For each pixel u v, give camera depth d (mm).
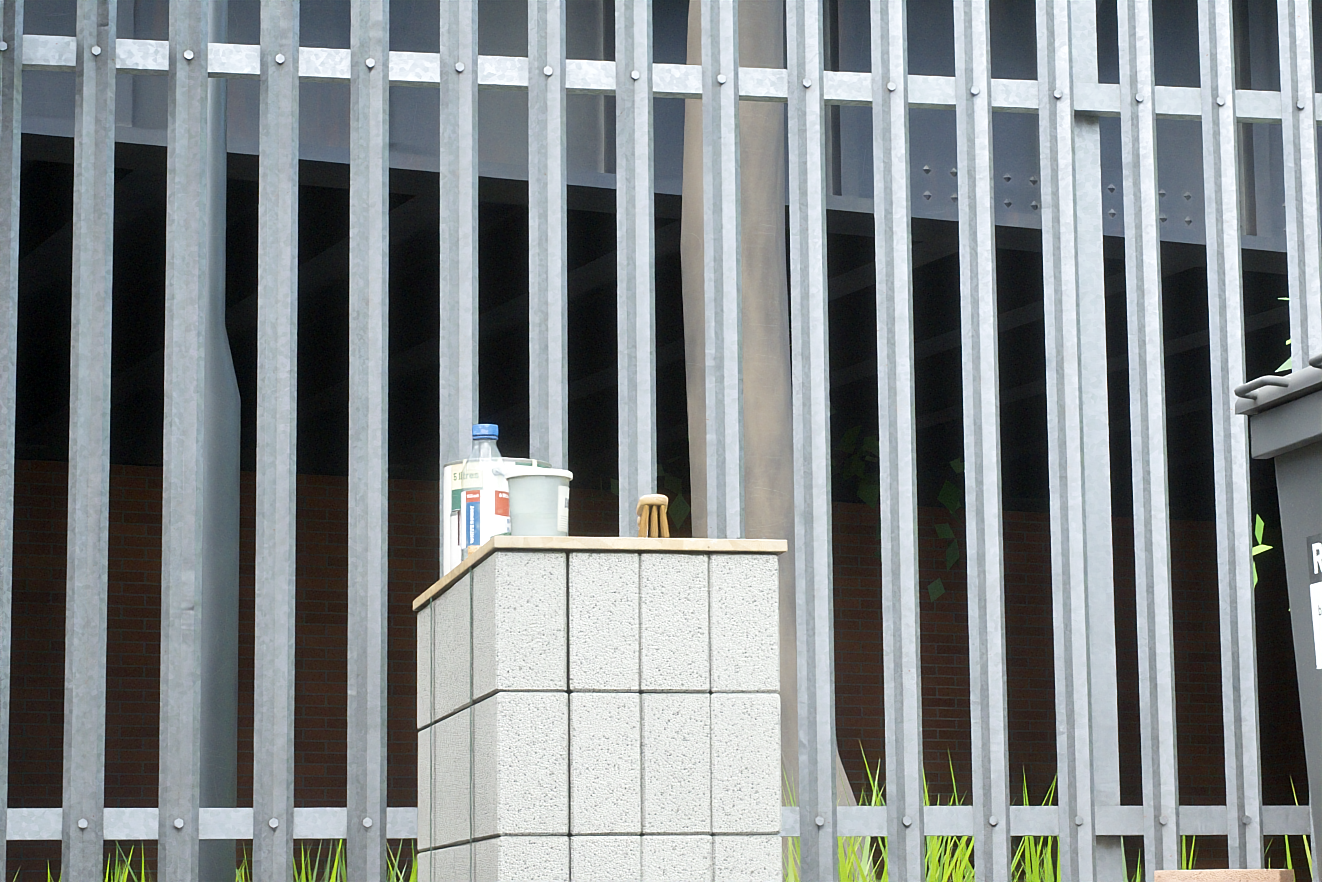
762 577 4574
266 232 5460
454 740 4884
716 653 4544
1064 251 5758
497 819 4451
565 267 5568
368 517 5434
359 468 5433
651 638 4528
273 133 5493
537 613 4502
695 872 4493
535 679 4488
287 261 5462
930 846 7639
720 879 4499
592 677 4503
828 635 5554
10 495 5315
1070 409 5714
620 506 5526
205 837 5304
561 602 4511
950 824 5565
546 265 5561
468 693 4738
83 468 5344
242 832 5318
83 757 5279
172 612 5334
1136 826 5633
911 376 5661
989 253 5720
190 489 5373
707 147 5649
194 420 5388
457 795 4840
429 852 5156
